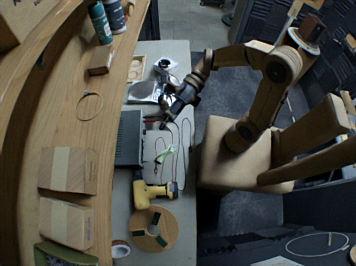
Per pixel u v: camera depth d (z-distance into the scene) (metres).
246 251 0.852
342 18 0.867
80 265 0.245
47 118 0.352
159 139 0.766
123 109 0.818
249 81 1.975
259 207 1.417
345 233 0.544
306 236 0.809
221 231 1.336
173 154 0.739
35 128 0.304
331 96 0.298
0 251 0.118
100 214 0.316
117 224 0.616
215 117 0.645
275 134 0.589
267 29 1.614
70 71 0.441
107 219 0.313
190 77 0.411
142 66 0.925
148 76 0.901
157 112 0.816
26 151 0.269
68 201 0.319
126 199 0.660
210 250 0.896
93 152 0.335
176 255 0.578
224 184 0.557
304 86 1.911
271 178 0.452
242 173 0.561
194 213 0.650
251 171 0.564
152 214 0.628
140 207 0.580
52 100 0.368
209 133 0.625
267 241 0.889
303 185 1.170
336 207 0.712
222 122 0.634
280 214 1.382
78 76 0.456
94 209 0.318
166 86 0.877
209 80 1.944
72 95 0.428
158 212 0.609
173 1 2.810
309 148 0.424
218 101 1.835
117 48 0.503
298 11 1.241
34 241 0.234
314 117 0.369
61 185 0.277
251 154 0.588
